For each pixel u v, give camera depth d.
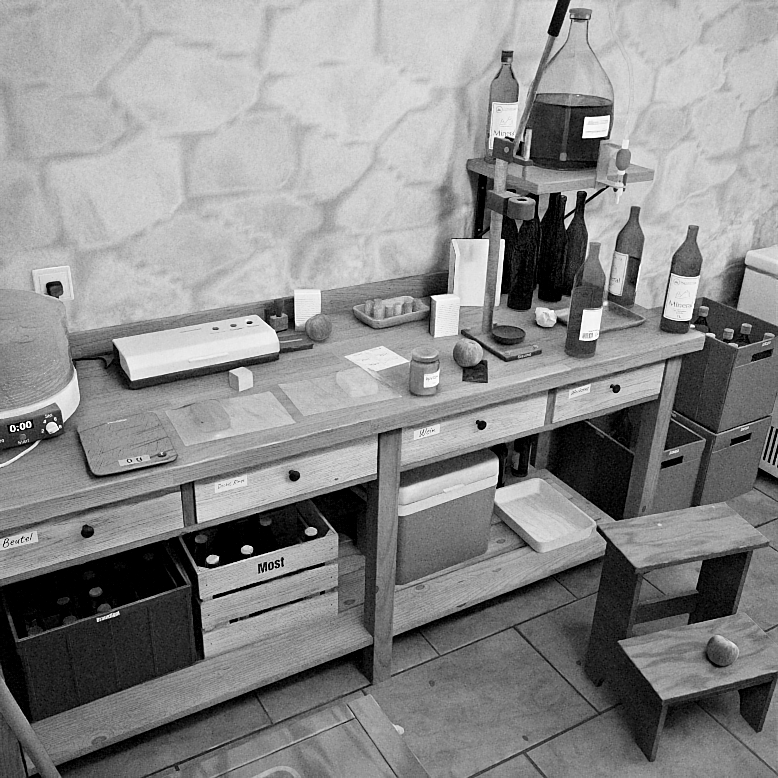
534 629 2.667
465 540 2.632
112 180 2.102
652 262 3.185
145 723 2.084
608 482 3.112
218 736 2.272
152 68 2.041
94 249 2.156
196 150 2.183
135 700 2.146
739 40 2.955
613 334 2.475
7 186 1.990
